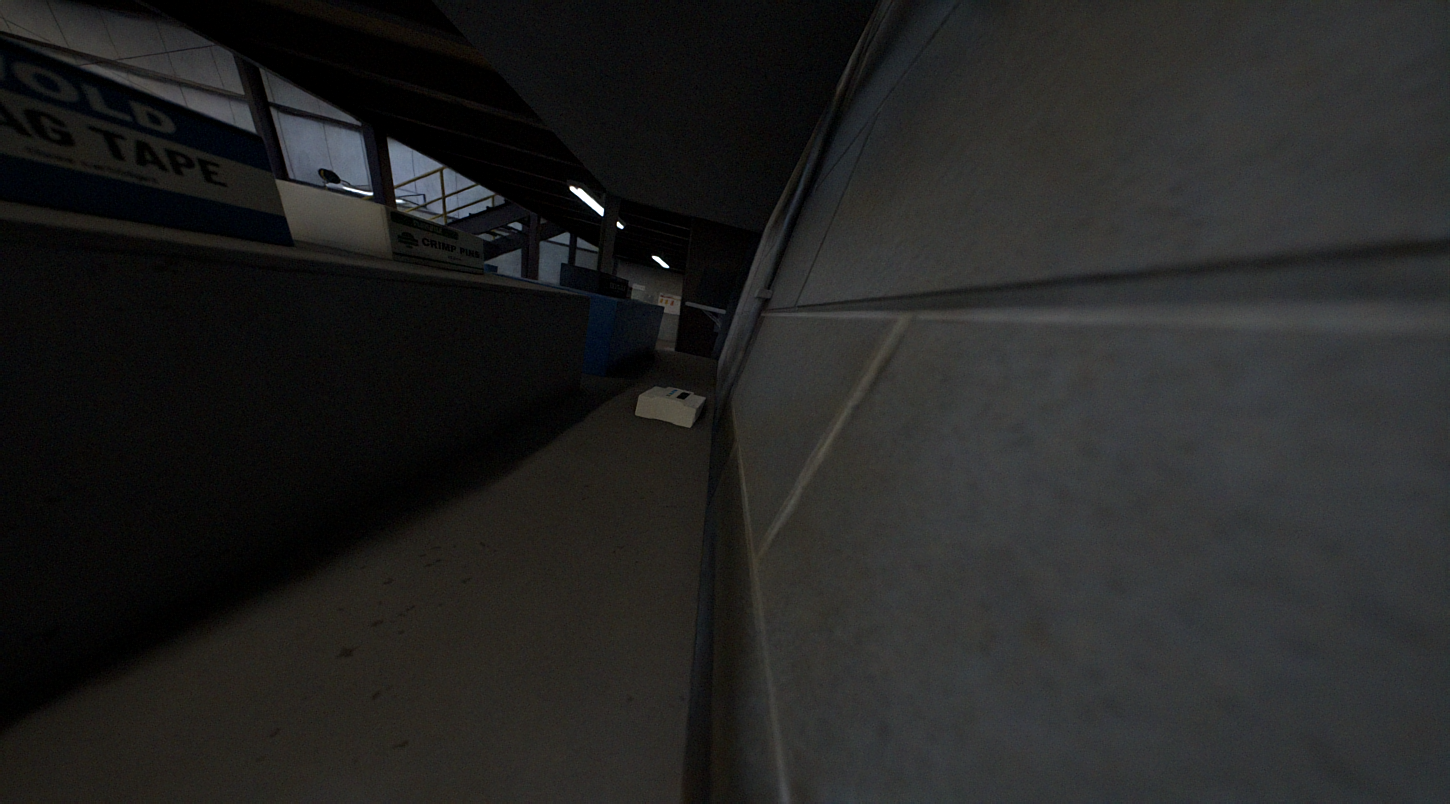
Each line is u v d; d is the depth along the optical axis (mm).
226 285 119
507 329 287
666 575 204
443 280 207
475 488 243
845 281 188
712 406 592
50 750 95
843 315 180
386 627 144
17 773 90
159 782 94
